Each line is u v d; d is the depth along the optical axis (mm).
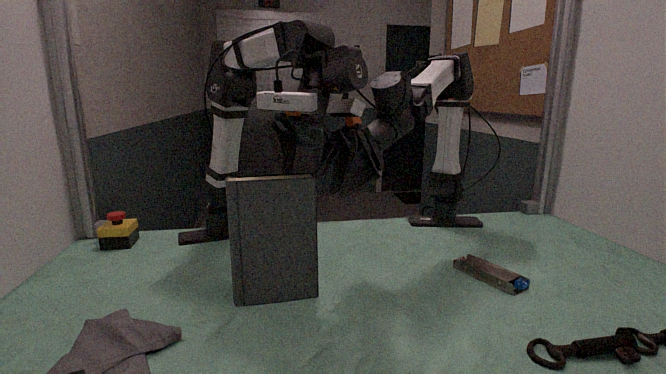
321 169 642
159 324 574
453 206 1025
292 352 529
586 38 987
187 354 522
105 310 625
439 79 822
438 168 996
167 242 917
